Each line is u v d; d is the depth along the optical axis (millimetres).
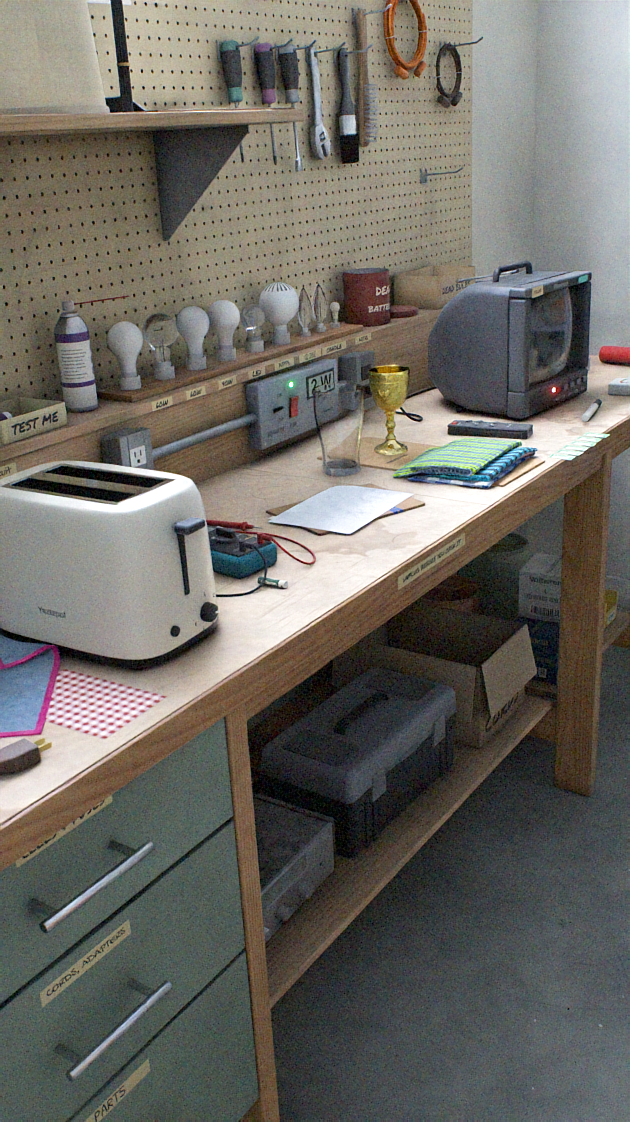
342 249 2378
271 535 1634
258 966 1431
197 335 1905
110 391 1799
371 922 2156
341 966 2046
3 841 967
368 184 2420
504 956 2048
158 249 1910
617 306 3186
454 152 2711
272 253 2181
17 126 1327
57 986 1113
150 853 1203
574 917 2138
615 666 3114
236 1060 1426
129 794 1157
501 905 2183
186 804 1243
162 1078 1294
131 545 1182
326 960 2063
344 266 2396
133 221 1850
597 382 2487
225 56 1939
